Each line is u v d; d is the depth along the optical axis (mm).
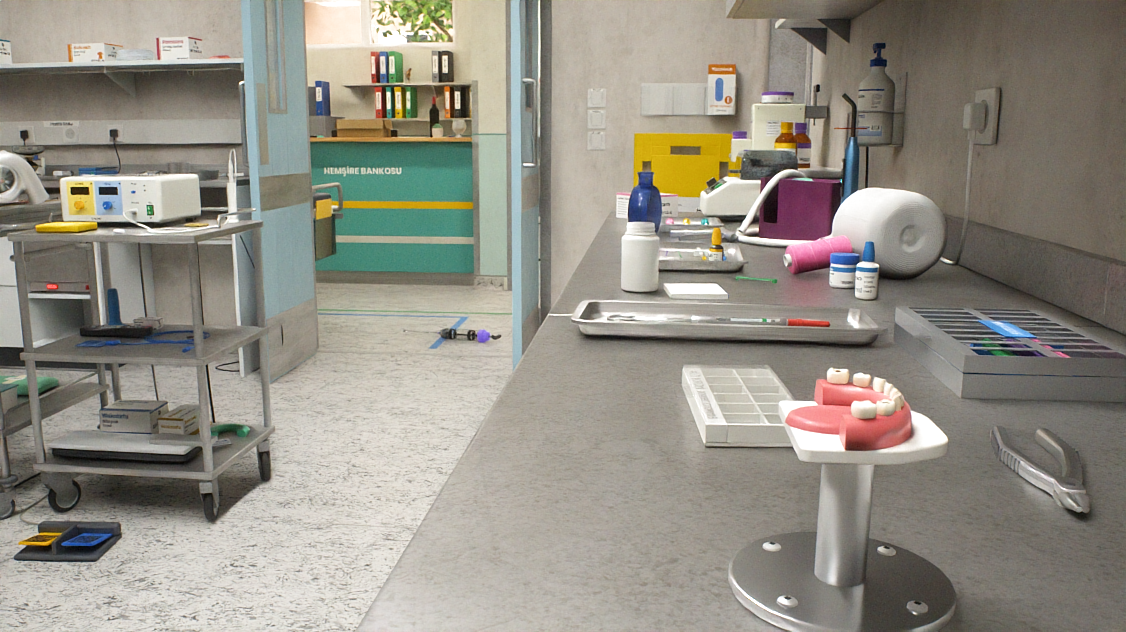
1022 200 1240
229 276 4690
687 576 409
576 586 400
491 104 6514
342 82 9787
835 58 2574
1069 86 1099
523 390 713
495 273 6742
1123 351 698
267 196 4056
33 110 4630
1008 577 406
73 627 2056
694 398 641
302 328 4504
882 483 520
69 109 4609
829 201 1642
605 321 891
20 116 4643
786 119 2645
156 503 2777
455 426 3552
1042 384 684
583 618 373
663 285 1226
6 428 2617
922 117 1721
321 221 5112
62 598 2187
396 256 6928
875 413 352
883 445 352
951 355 717
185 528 2600
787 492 507
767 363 801
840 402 401
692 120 4311
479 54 6456
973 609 378
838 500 380
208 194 4619
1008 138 1294
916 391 712
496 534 453
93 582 2271
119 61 4260
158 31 4487
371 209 6879
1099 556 425
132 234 2458
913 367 787
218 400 3884
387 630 363
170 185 2667
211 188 4611
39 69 4444
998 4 1335
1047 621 367
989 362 685
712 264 1341
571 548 438
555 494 504
